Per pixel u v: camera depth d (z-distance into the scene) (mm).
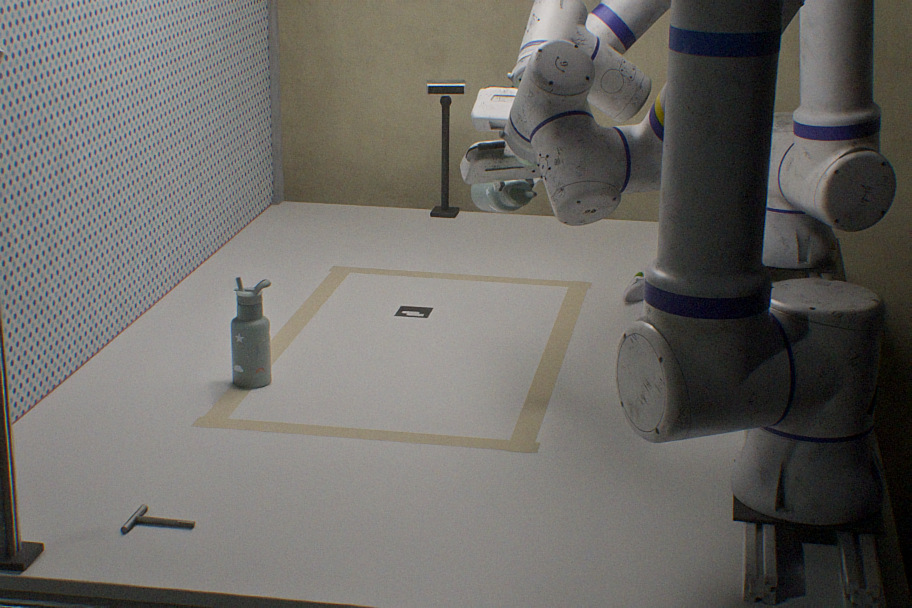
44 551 2062
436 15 3757
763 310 1942
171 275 3122
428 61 3795
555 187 2253
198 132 3227
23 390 2496
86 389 2610
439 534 2114
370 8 3782
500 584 1984
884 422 3864
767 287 1939
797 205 3052
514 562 2040
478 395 2600
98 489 2242
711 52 1829
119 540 2092
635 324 1990
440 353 2791
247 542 2088
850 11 2848
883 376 3829
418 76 3811
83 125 2658
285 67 3867
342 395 2593
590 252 3413
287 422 2481
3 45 2358
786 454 2055
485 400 2579
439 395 2598
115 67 2779
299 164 3938
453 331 2906
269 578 1994
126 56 2826
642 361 1977
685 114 1868
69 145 2607
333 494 2230
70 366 2667
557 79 2262
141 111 2912
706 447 2405
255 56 3579
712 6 1814
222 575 2001
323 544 2083
